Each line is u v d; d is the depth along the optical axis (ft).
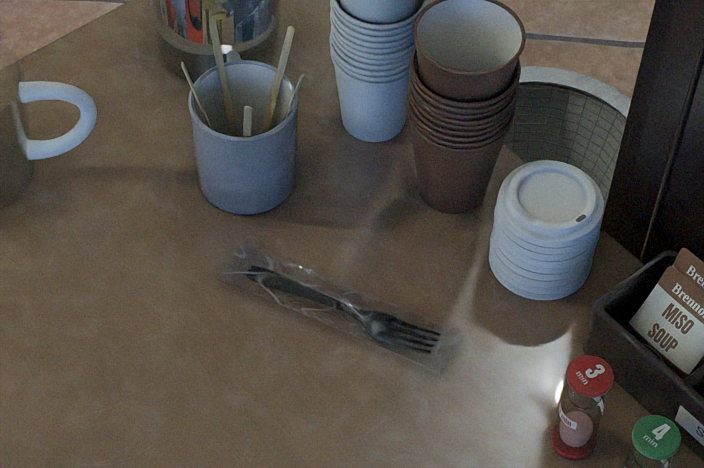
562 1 8.554
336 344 3.767
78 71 4.296
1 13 8.398
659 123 3.720
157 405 3.651
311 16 4.447
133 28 4.402
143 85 4.270
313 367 3.725
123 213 3.997
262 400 3.666
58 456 3.563
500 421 3.646
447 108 3.650
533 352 3.766
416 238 3.969
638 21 8.472
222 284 3.868
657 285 3.665
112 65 4.313
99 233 3.956
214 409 3.648
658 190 3.863
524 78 5.675
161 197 4.032
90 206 4.008
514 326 3.811
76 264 3.895
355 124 4.121
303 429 3.621
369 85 3.950
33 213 3.990
